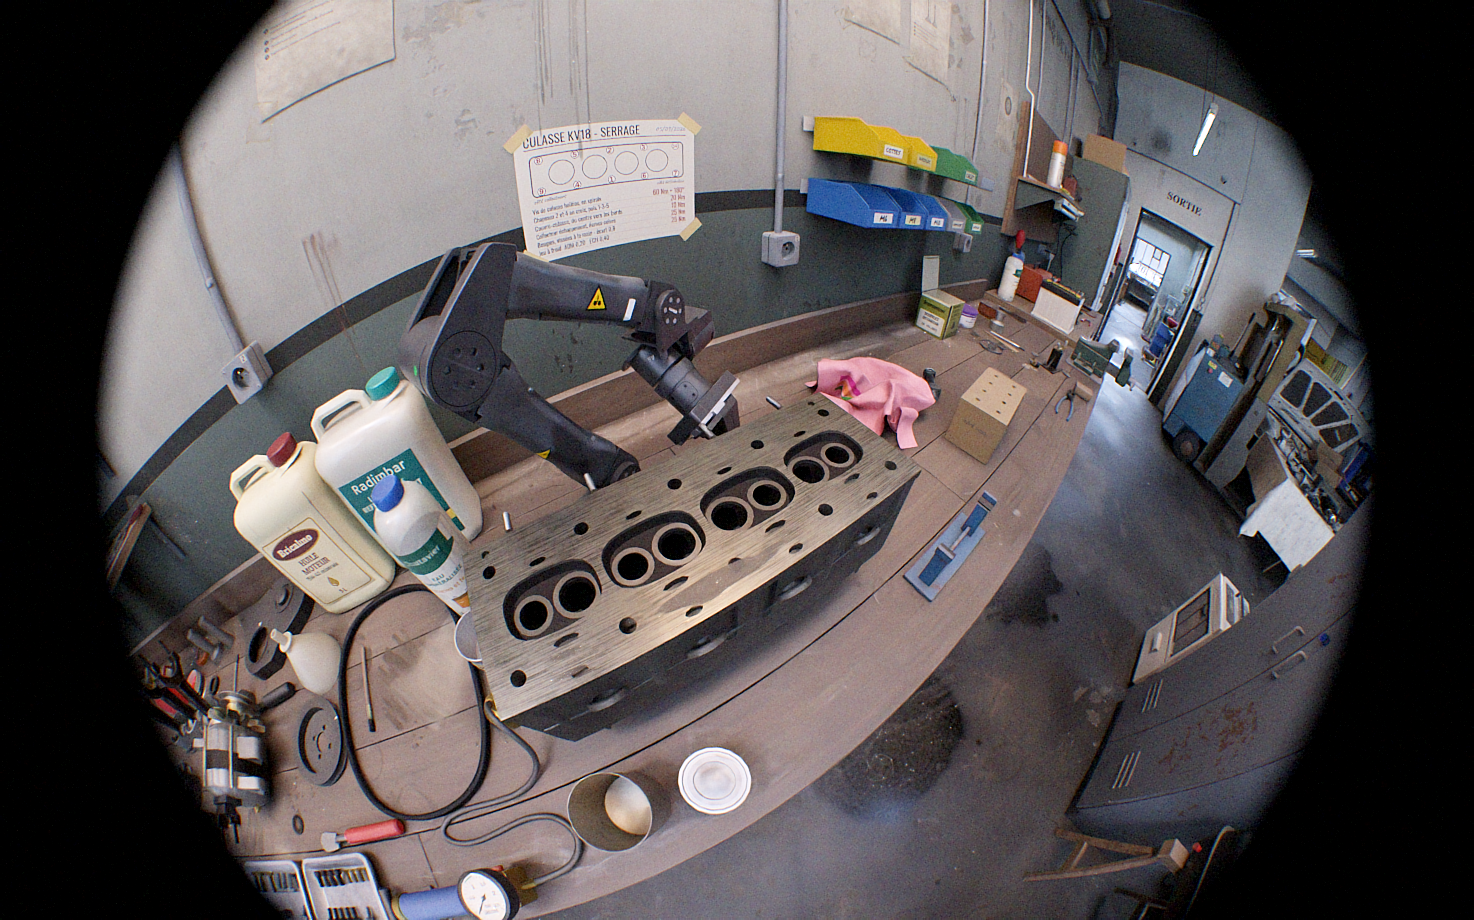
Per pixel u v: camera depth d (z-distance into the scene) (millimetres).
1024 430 715
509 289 222
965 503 574
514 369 267
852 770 888
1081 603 1193
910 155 541
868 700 360
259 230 155
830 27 418
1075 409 793
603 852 228
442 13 150
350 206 247
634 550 285
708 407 460
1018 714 919
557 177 419
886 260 942
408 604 411
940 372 878
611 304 339
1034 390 847
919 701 1035
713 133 498
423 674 339
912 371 873
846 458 370
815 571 319
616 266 568
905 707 1026
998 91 713
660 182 513
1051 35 584
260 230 157
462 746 285
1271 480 823
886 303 1018
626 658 213
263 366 238
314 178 184
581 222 486
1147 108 1085
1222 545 1173
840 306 933
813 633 427
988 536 517
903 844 671
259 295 199
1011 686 1006
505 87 284
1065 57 708
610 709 257
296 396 309
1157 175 1447
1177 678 518
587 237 508
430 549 317
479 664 336
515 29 227
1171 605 1031
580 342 613
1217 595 555
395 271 348
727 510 359
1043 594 1266
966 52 559
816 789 852
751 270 729
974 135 802
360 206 258
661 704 362
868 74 529
